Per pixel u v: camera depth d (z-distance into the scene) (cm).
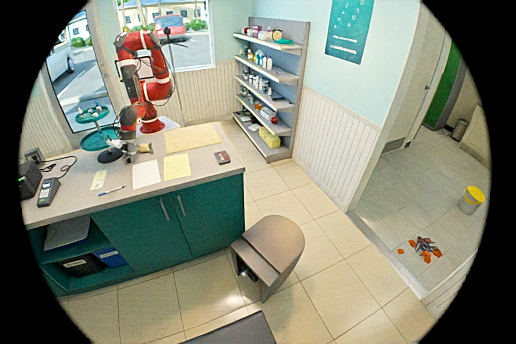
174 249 140.6
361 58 144.9
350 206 202.5
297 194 229.9
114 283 147.6
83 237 117.9
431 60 213.9
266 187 238.0
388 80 130.6
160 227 122.7
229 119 373.0
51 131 261.1
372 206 216.6
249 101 308.6
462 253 166.1
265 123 264.0
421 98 250.0
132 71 108.7
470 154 297.2
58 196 94.8
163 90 138.1
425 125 368.7
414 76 218.2
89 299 137.6
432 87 246.4
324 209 213.5
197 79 310.8
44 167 113.1
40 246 110.4
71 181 103.9
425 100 255.0
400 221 200.3
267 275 121.7
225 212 138.5
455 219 198.9
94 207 91.7
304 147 248.6
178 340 123.7
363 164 171.1
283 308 141.7
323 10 163.4
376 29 126.4
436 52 209.2
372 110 149.5
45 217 83.8
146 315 134.3
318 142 221.1
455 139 330.7
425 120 365.4
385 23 118.9
